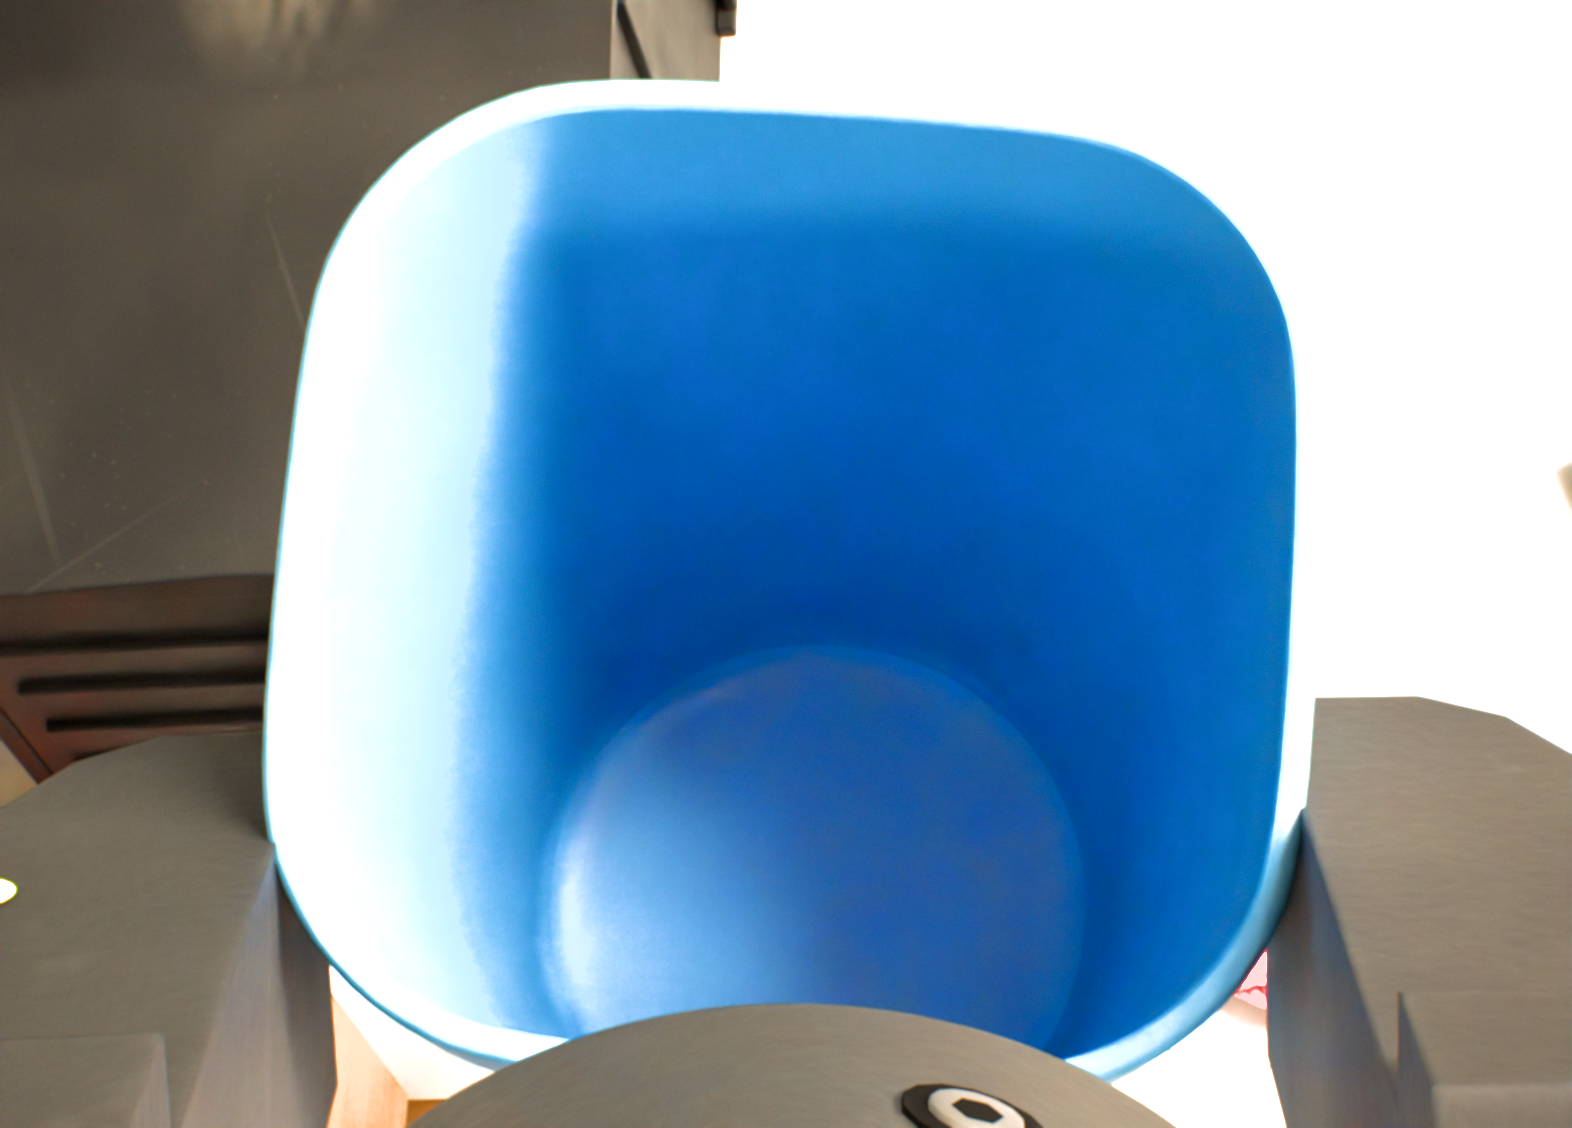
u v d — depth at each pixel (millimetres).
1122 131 293
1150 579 339
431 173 294
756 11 502
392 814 316
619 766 383
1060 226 306
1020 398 332
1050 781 382
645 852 382
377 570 309
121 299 424
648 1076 202
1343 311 477
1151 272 305
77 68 435
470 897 347
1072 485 341
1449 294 476
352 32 431
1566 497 465
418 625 324
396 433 310
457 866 342
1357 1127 256
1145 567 339
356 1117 428
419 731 326
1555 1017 230
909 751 384
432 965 316
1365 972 255
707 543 364
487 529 337
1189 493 322
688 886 381
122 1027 254
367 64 429
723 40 501
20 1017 256
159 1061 233
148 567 412
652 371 333
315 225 423
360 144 426
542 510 344
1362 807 282
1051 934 379
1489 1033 228
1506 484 467
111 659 428
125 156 430
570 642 365
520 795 369
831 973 379
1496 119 483
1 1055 233
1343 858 273
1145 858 349
